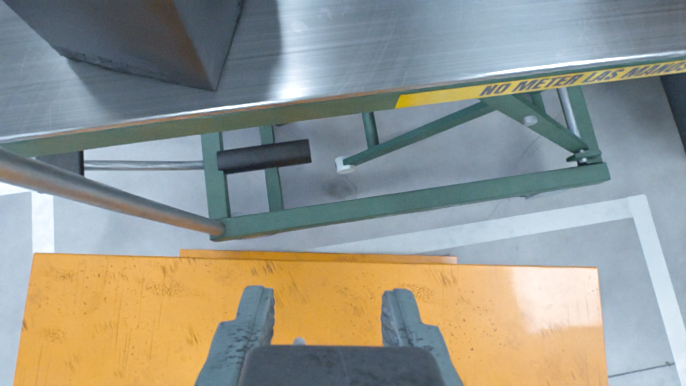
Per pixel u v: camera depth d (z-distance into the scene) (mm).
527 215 1113
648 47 320
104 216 1062
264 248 1064
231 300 414
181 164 903
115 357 398
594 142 973
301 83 300
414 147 1139
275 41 306
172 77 286
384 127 1147
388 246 1079
